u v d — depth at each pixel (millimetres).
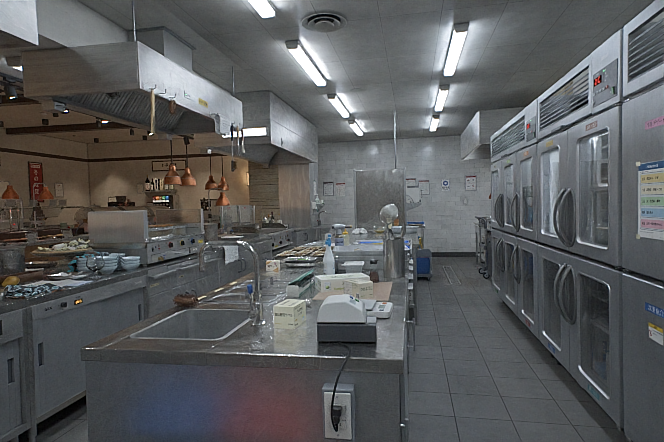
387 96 5761
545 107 3175
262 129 5276
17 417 2147
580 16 3424
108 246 3292
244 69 4471
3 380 2078
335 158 9784
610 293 2068
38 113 7533
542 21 3490
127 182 10769
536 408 2524
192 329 1762
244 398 1226
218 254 4282
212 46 3816
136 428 1293
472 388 2805
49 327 2309
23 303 2155
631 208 1855
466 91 5625
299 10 3156
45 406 2280
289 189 8199
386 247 2365
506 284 4388
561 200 2564
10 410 2112
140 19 3250
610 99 2040
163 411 1275
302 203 8164
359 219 6764
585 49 4187
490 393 2728
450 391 2768
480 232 7113
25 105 6954
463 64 4510
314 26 3404
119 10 3099
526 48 4097
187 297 1828
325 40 3740
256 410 1221
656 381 1701
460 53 4172
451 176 9335
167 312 1722
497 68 4686
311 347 1250
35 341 2225
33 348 2213
